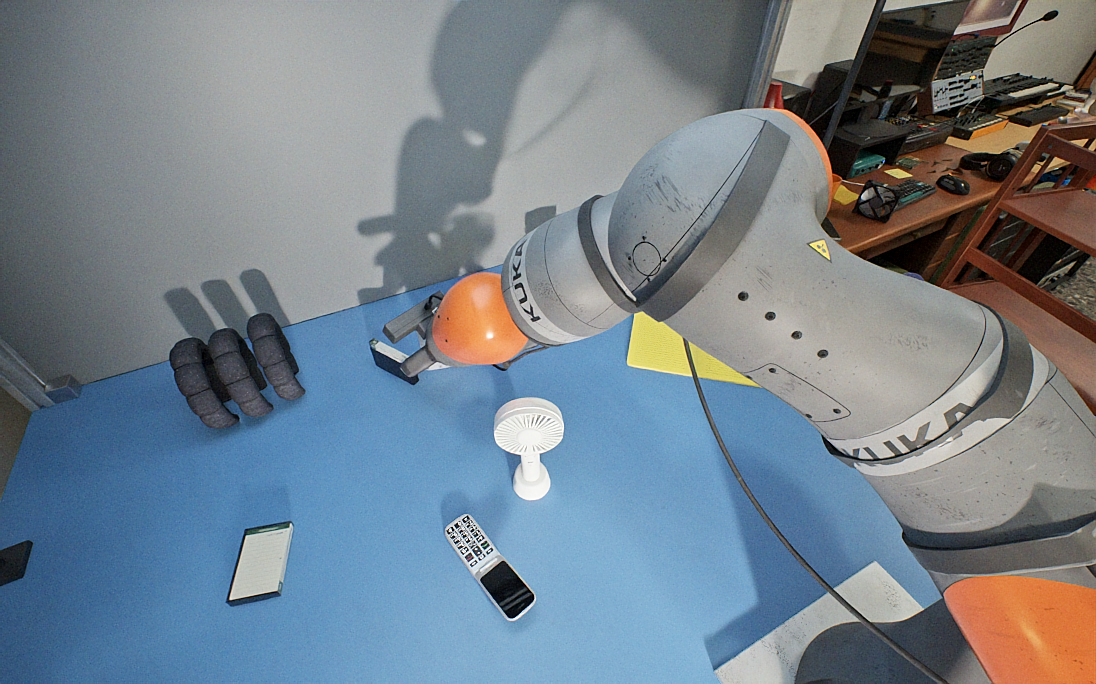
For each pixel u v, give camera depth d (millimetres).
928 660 444
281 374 864
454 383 989
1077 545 257
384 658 635
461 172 1091
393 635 654
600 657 632
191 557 736
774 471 830
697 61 1192
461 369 1018
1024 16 2674
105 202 831
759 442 874
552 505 790
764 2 1176
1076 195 1326
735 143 311
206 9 742
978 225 1371
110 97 753
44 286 866
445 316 653
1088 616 260
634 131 1234
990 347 289
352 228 1056
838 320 290
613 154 1249
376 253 1118
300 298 1101
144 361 1028
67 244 843
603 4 1006
